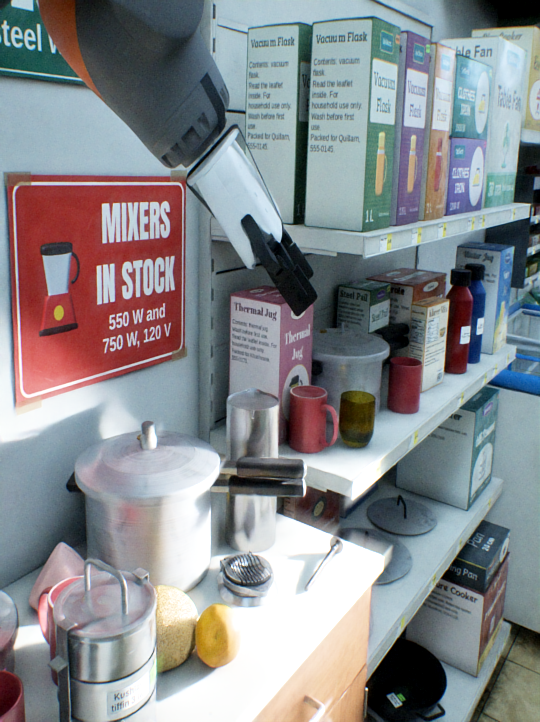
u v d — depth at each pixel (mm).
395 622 1639
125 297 1275
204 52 683
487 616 2193
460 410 2121
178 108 668
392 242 1315
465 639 2187
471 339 2050
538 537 2470
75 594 848
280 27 1275
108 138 1196
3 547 1124
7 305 1070
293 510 1815
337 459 1394
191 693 928
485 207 1924
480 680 2176
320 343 1570
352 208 1248
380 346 1584
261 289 1511
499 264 2105
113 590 854
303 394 1419
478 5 2678
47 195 1099
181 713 895
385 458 1432
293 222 1325
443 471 2185
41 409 1152
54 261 1128
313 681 1108
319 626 1068
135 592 855
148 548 1080
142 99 664
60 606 825
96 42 631
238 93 1451
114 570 814
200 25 1351
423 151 1469
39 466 1165
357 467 1362
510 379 2438
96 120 1169
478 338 2054
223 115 697
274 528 1276
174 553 1098
